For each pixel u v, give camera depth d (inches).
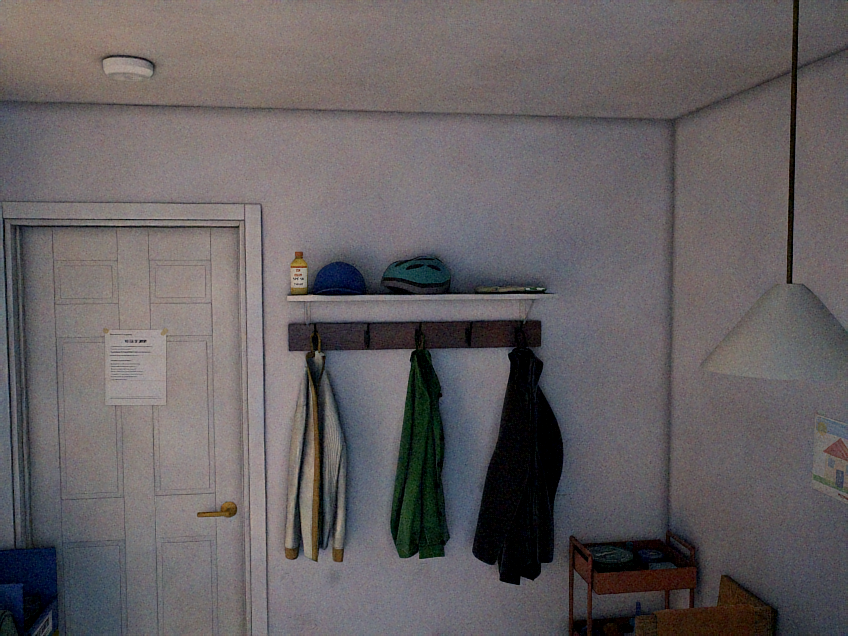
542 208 118.96
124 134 109.31
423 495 112.45
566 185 119.31
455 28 75.26
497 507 115.27
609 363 122.05
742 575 103.88
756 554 100.58
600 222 120.47
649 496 124.38
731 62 87.89
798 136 90.99
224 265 115.62
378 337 115.61
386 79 95.13
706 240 112.09
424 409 112.64
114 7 68.98
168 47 81.30
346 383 116.05
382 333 115.66
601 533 123.52
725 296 107.21
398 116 114.87
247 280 112.55
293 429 112.45
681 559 116.86
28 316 111.95
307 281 107.96
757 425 99.99
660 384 123.53
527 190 118.44
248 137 111.85
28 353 112.24
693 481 116.74
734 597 103.80
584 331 121.12
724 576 106.86
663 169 121.49
